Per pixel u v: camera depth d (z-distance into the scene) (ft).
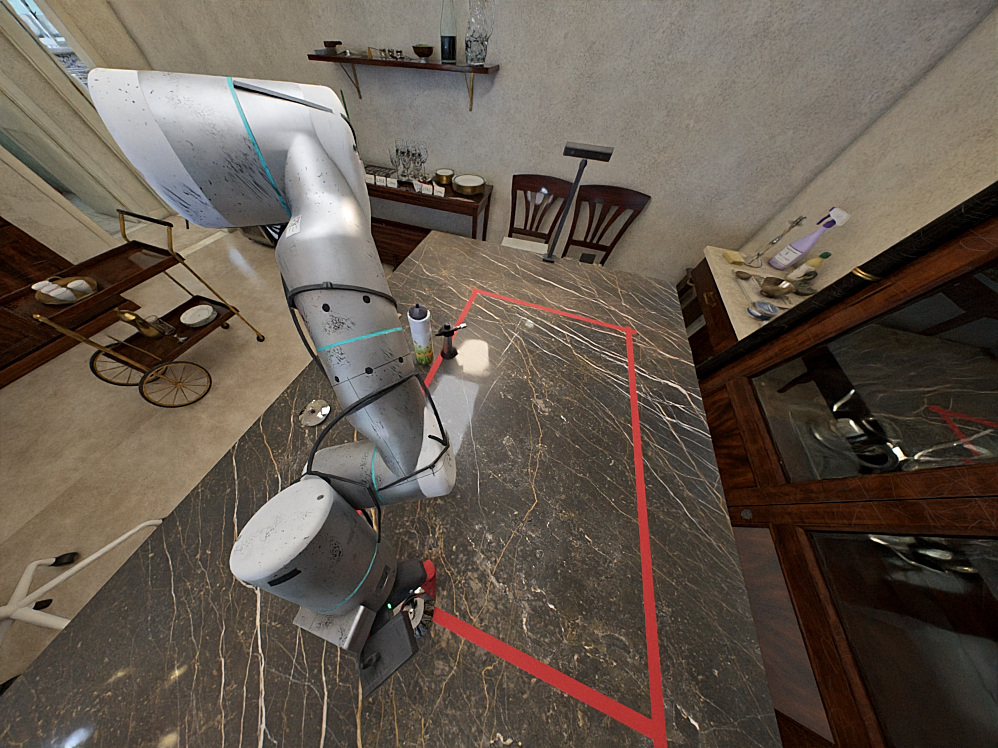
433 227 7.490
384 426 0.821
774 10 3.223
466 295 3.137
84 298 3.657
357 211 0.753
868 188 3.403
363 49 4.917
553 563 1.586
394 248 7.627
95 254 6.788
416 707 1.240
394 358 0.811
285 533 0.681
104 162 8.384
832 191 3.846
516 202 5.874
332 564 0.751
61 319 3.483
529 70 4.367
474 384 2.363
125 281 3.921
